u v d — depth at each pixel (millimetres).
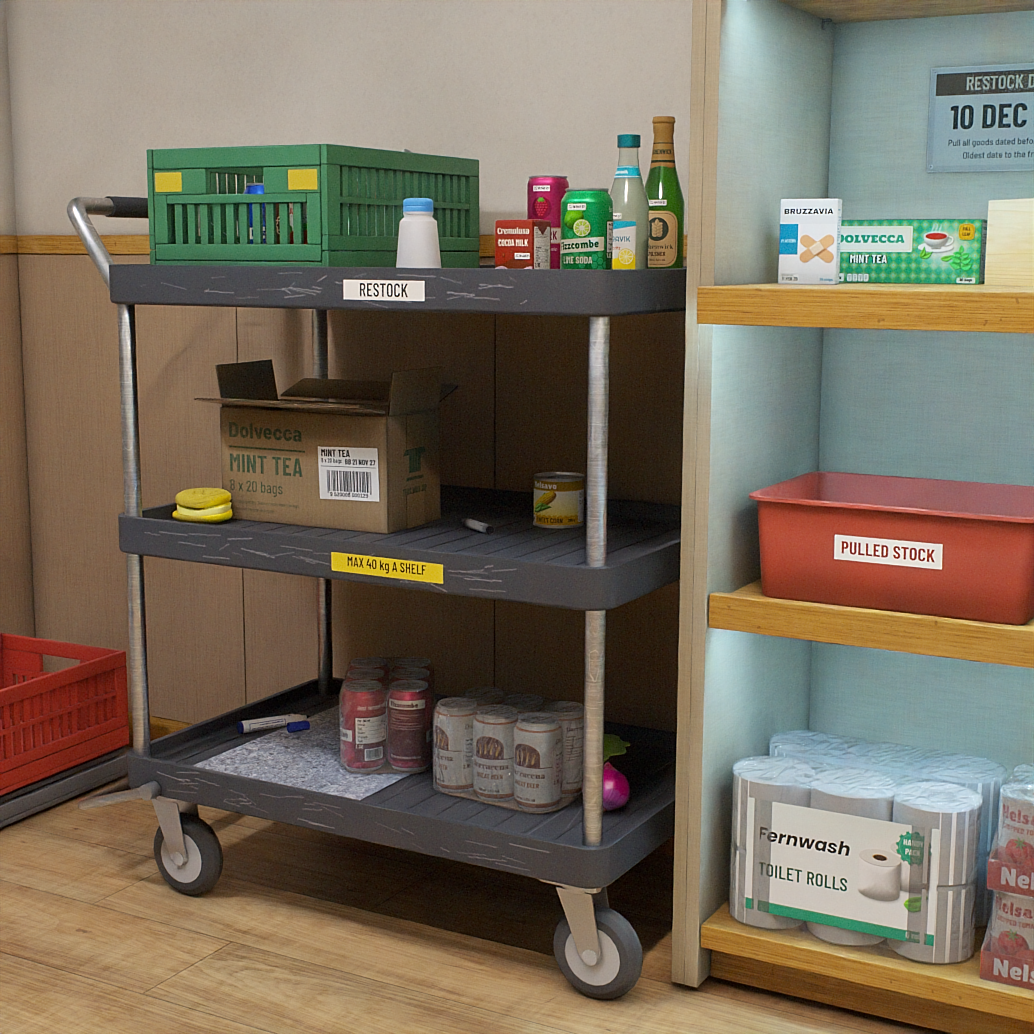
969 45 2109
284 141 2688
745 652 2095
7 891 2369
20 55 2948
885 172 2187
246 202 2126
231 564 2163
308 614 2800
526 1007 2014
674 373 2397
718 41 1850
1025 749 2206
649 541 2207
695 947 2036
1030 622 1870
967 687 2234
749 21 1923
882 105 2176
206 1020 1976
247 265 2140
